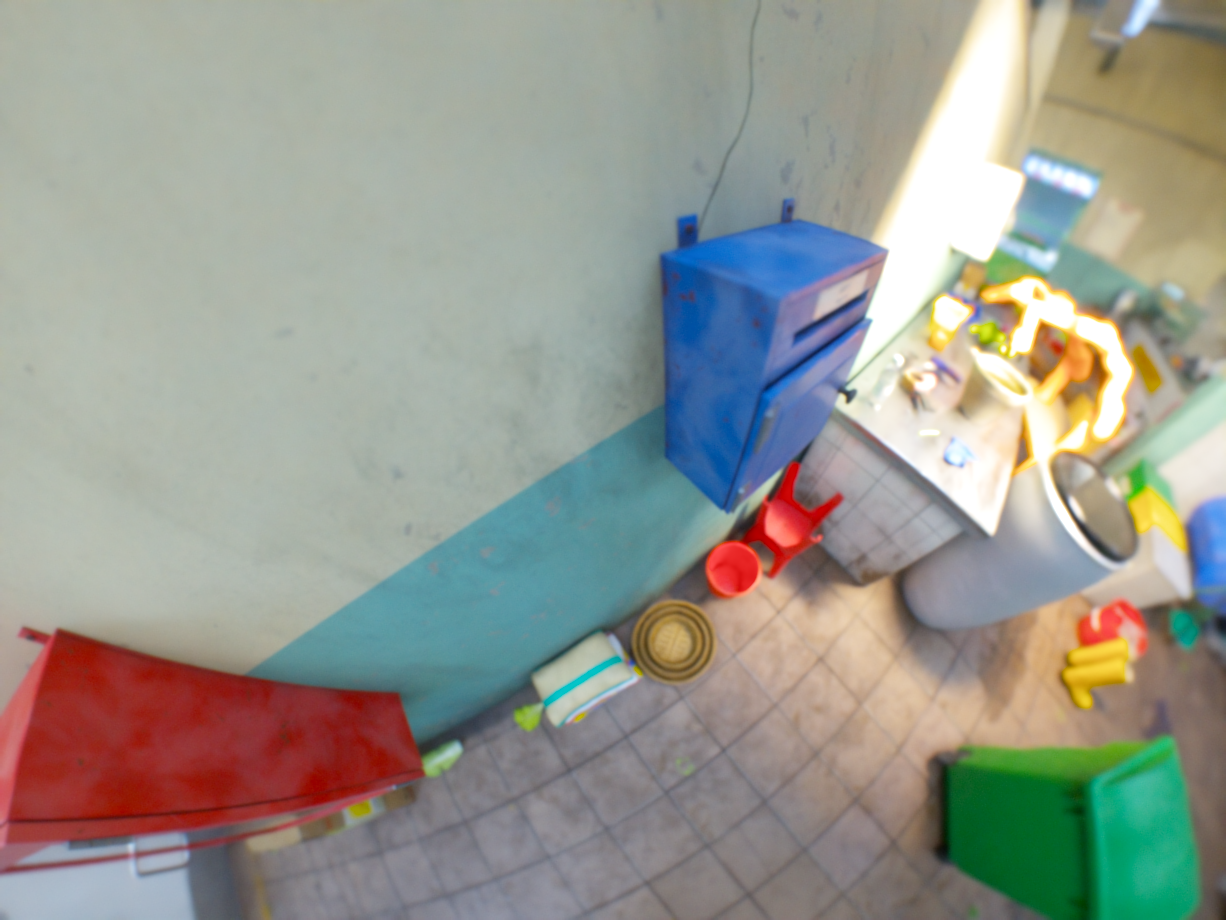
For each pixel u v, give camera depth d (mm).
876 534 1063
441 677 666
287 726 292
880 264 262
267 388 157
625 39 120
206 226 80
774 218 312
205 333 110
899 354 1055
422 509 318
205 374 122
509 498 390
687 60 144
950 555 870
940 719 791
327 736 346
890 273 655
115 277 55
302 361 165
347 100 85
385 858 771
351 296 162
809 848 664
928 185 463
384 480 268
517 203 183
